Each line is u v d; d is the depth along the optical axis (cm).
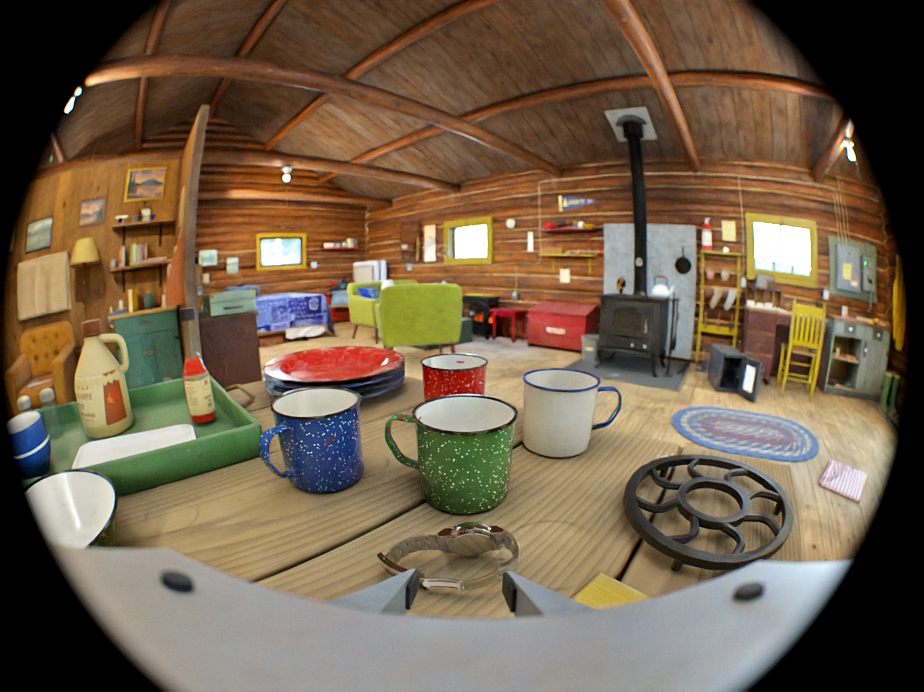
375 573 21.5
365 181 637.3
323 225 676.4
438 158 512.9
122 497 22.8
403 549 22.2
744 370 242.7
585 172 423.2
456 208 578.5
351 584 20.2
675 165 339.7
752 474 25.7
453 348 381.4
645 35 120.0
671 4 147.8
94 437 30.8
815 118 151.6
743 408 221.8
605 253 422.6
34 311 129.5
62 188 134.9
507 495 31.7
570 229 431.3
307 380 50.0
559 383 44.6
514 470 36.2
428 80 347.3
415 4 232.9
